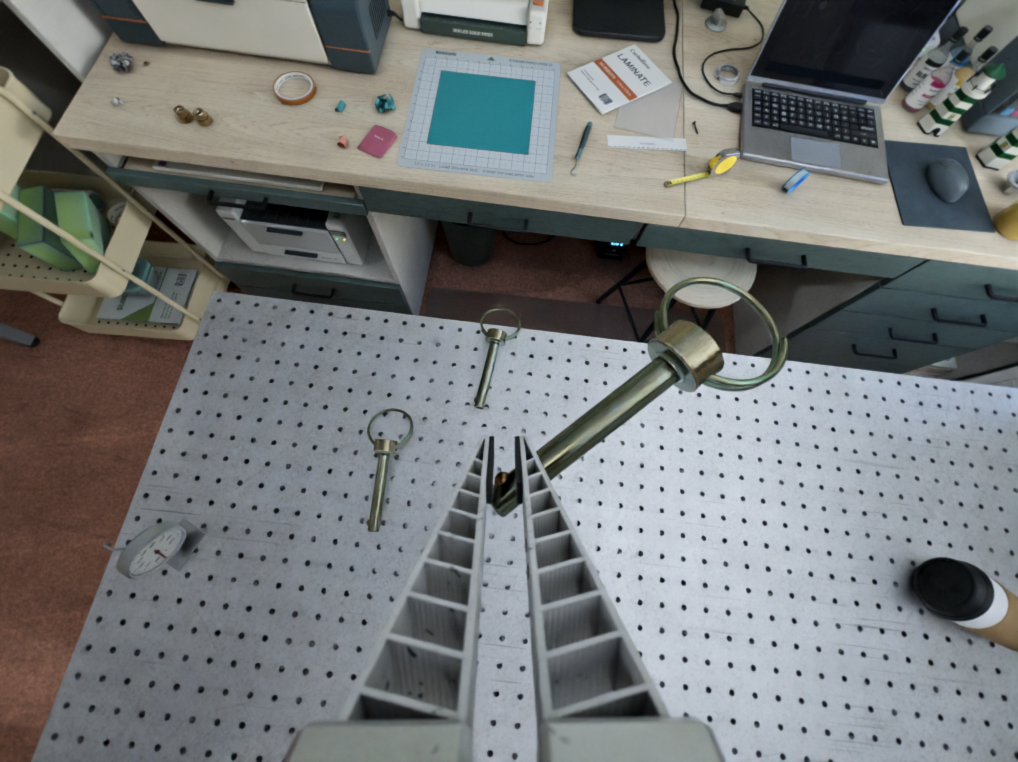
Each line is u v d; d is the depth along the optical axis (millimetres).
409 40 931
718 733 406
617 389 154
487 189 814
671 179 842
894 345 1217
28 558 1236
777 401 515
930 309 1022
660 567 450
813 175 862
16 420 1357
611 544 455
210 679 401
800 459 494
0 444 1331
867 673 428
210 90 861
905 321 1087
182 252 1424
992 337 1112
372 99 873
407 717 65
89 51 876
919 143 899
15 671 1150
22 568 1227
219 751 385
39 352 1430
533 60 928
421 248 1447
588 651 74
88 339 1452
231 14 805
